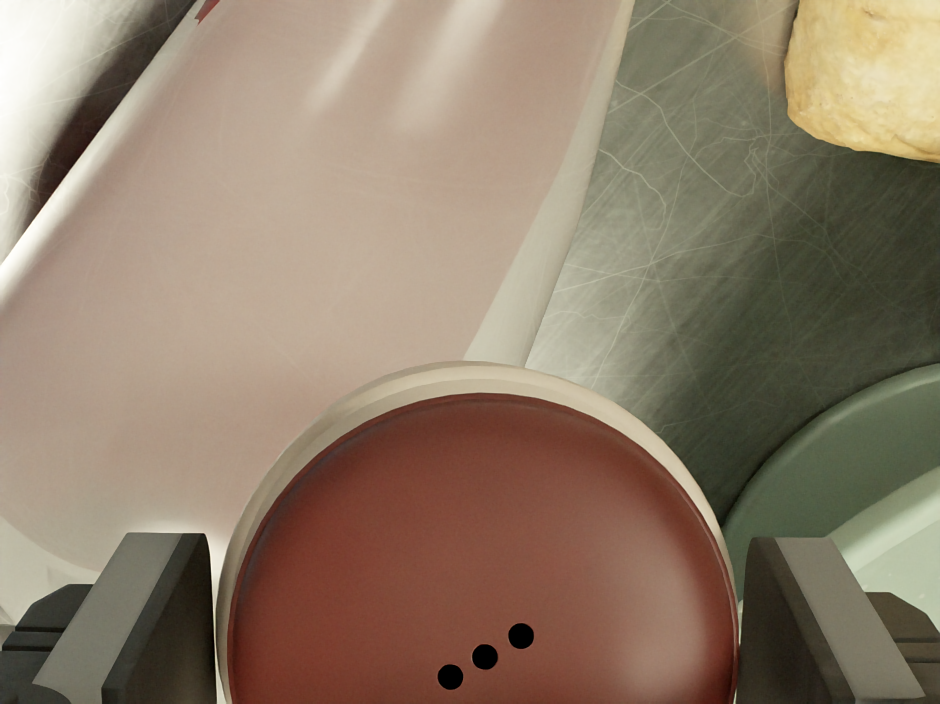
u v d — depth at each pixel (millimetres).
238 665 122
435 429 118
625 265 380
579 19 291
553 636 116
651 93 347
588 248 375
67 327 326
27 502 357
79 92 331
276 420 350
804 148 362
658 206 369
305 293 327
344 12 285
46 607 138
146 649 119
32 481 353
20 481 353
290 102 296
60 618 136
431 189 314
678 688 115
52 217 299
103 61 327
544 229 279
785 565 127
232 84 292
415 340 339
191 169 304
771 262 384
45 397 337
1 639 351
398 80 296
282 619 119
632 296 386
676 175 363
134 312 325
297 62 291
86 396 339
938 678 114
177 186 306
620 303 388
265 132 300
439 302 333
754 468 433
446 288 331
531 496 116
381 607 117
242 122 298
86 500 359
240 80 292
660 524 115
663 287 386
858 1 311
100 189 286
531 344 299
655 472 117
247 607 121
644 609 115
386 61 293
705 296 389
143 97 288
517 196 317
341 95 297
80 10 318
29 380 334
